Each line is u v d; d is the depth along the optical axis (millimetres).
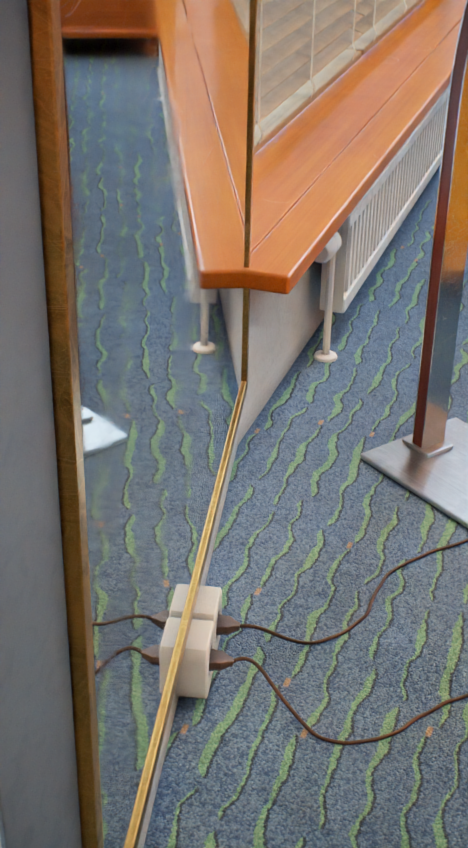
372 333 2547
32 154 706
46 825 918
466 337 2539
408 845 1388
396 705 1585
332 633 1708
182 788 1456
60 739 913
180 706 1576
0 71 655
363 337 2530
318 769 1486
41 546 817
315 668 1644
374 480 2054
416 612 1751
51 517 824
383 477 2063
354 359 2442
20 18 665
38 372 765
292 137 2557
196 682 1533
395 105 2785
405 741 1529
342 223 2206
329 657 1664
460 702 1592
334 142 2532
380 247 2663
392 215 2756
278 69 2510
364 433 2189
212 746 1516
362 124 2649
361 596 1781
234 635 1700
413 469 2064
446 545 1885
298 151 2475
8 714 815
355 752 1512
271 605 1759
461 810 1434
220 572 1825
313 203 2210
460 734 1542
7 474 750
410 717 1566
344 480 2052
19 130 686
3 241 692
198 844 1384
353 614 1745
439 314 1982
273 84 2430
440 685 1620
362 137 2566
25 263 722
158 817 1416
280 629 1713
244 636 1699
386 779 1474
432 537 1913
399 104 2793
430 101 2851
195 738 1527
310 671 1639
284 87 2559
